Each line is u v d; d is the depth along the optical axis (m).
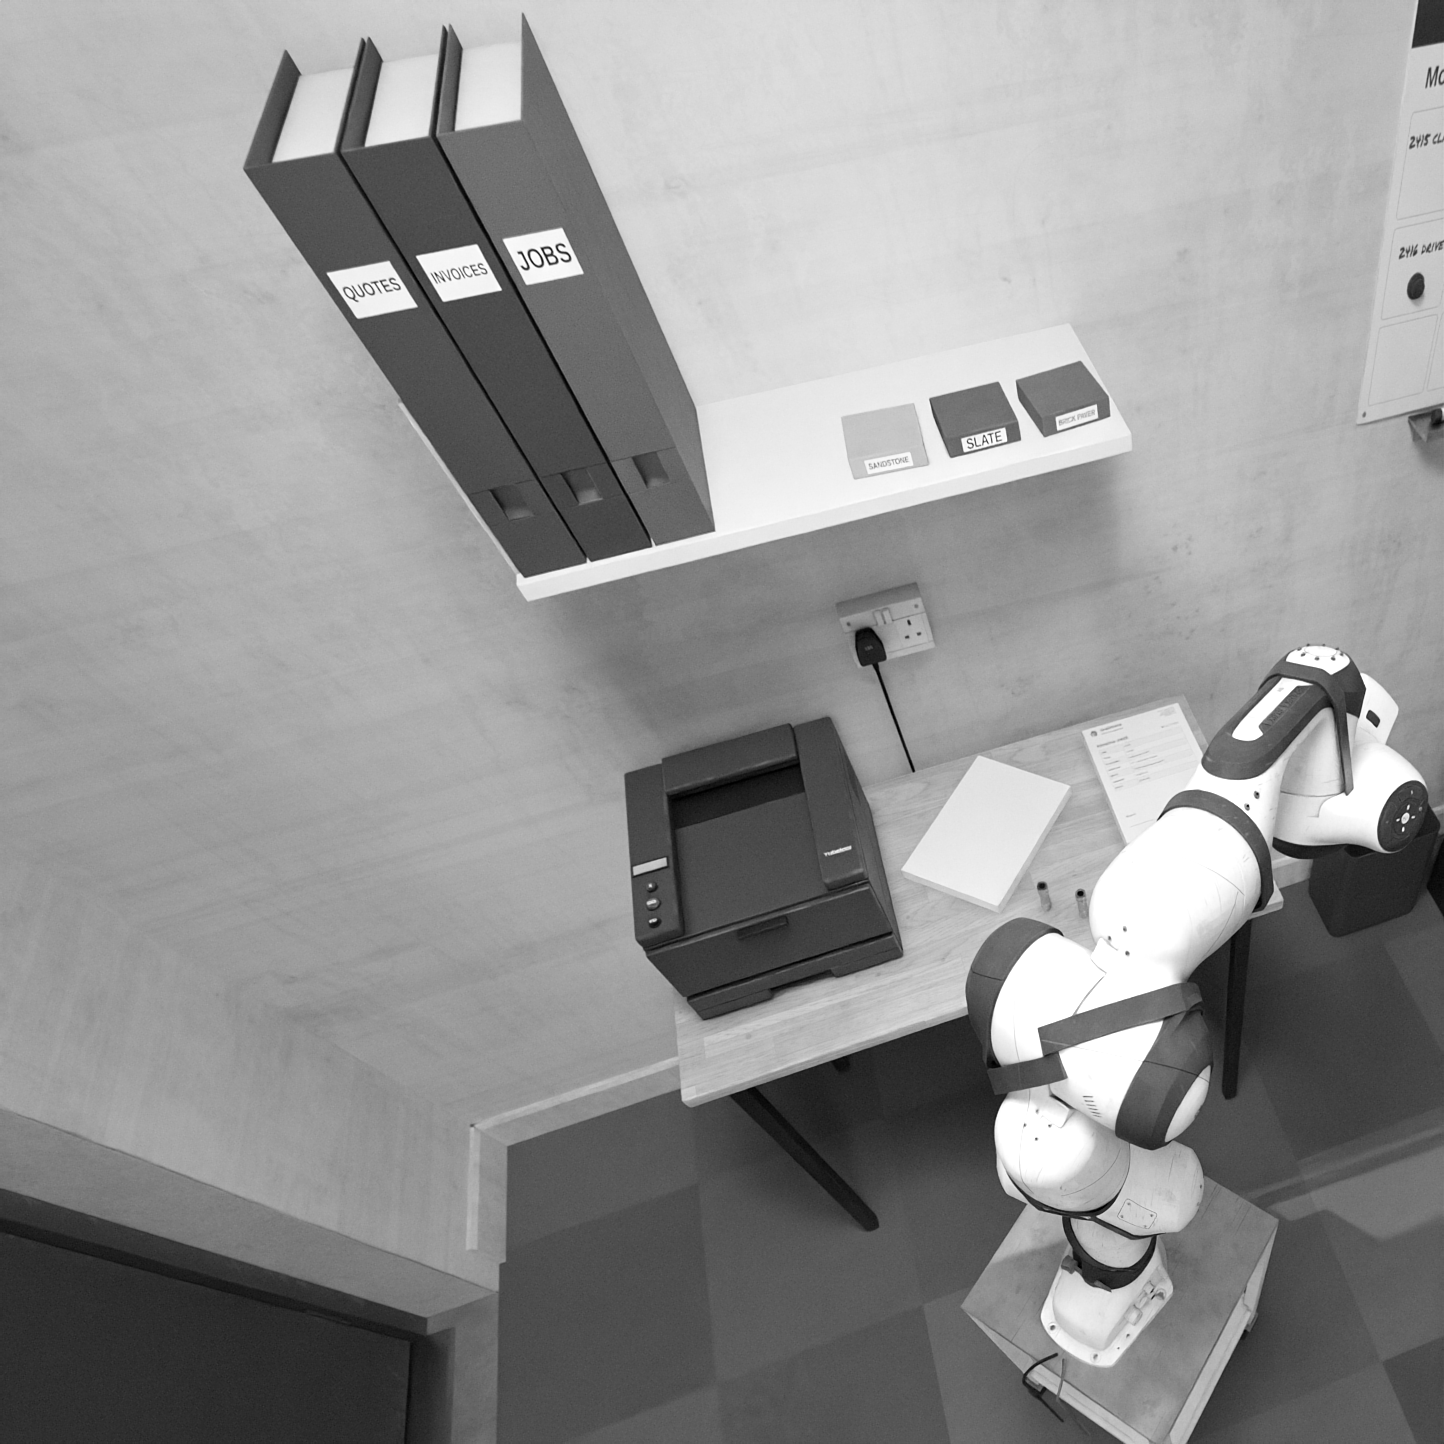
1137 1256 1.105
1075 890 1.476
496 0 0.820
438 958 1.643
